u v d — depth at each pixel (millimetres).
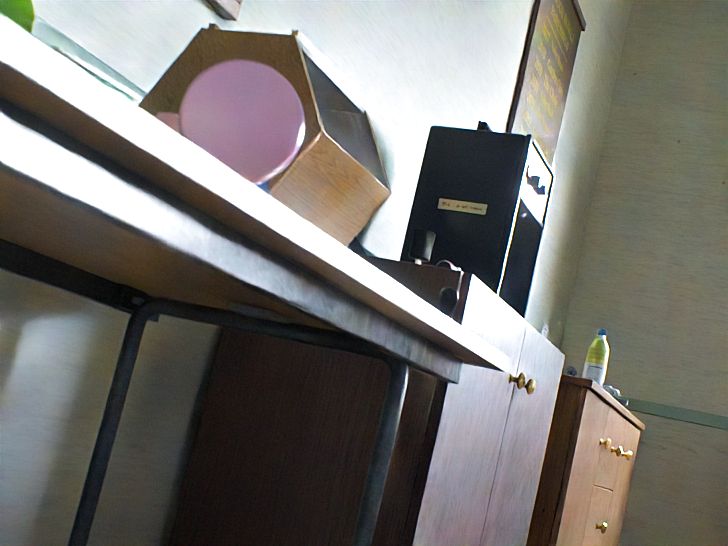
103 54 1564
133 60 1631
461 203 2439
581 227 4820
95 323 1647
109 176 676
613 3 4684
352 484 1803
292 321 1446
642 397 4632
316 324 1477
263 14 1963
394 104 2598
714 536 4406
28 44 528
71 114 601
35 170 613
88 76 573
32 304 1508
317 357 1878
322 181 1297
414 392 1800
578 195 4656
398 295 1053
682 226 4735
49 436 1589
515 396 2226
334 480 1816
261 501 1856
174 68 1315
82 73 568
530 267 2605
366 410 1824
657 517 4501
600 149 4929
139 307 1521
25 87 566
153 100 1315
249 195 752
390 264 1868
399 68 2591
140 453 1819
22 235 1246
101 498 1736
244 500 1867
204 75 839
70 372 1610
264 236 855
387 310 1139
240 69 841
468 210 2429
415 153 2779
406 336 1224
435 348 1327
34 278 1361
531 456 2458
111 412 1499
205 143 831
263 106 838
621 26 4920
